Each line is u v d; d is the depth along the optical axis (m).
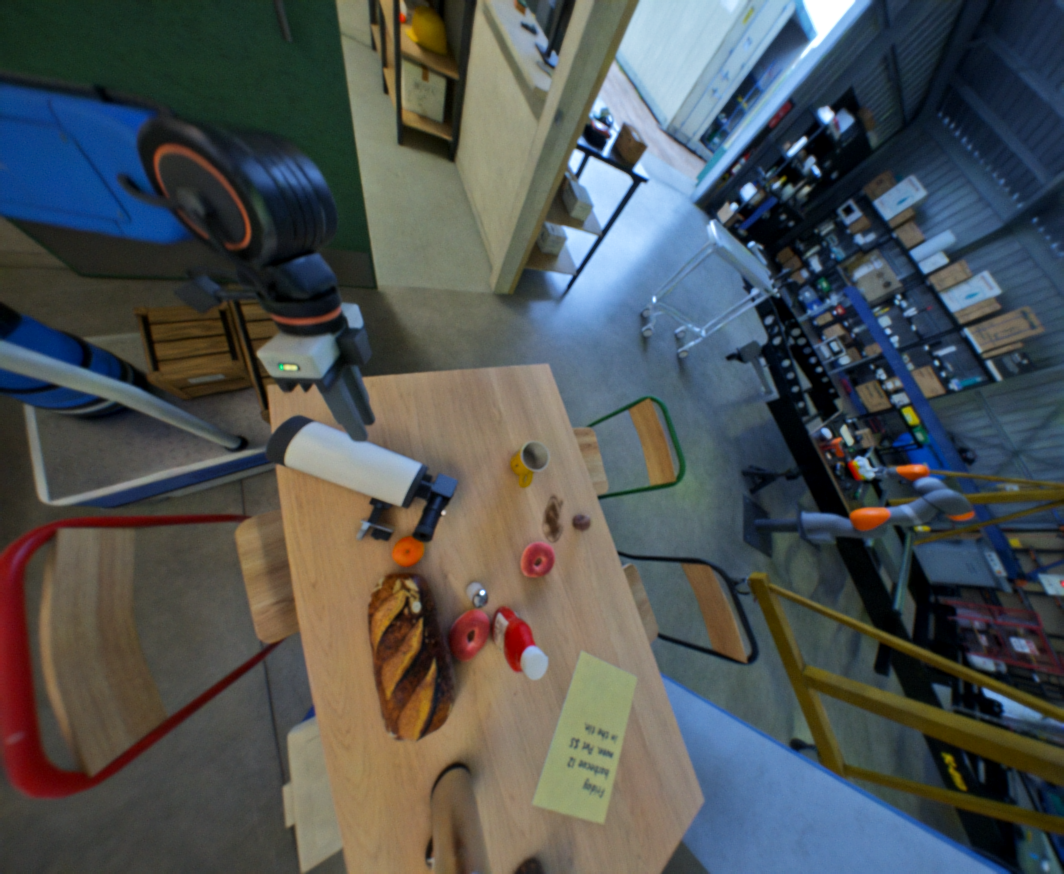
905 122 4.628
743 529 2.285
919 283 5.140
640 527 1.774
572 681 0.604
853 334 5.606
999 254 4.306
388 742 0.438
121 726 0.324
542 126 1.072
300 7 0.595
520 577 0.632
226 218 0.166
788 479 2.204
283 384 0.249
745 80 6.055
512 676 0.556
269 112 0.738
